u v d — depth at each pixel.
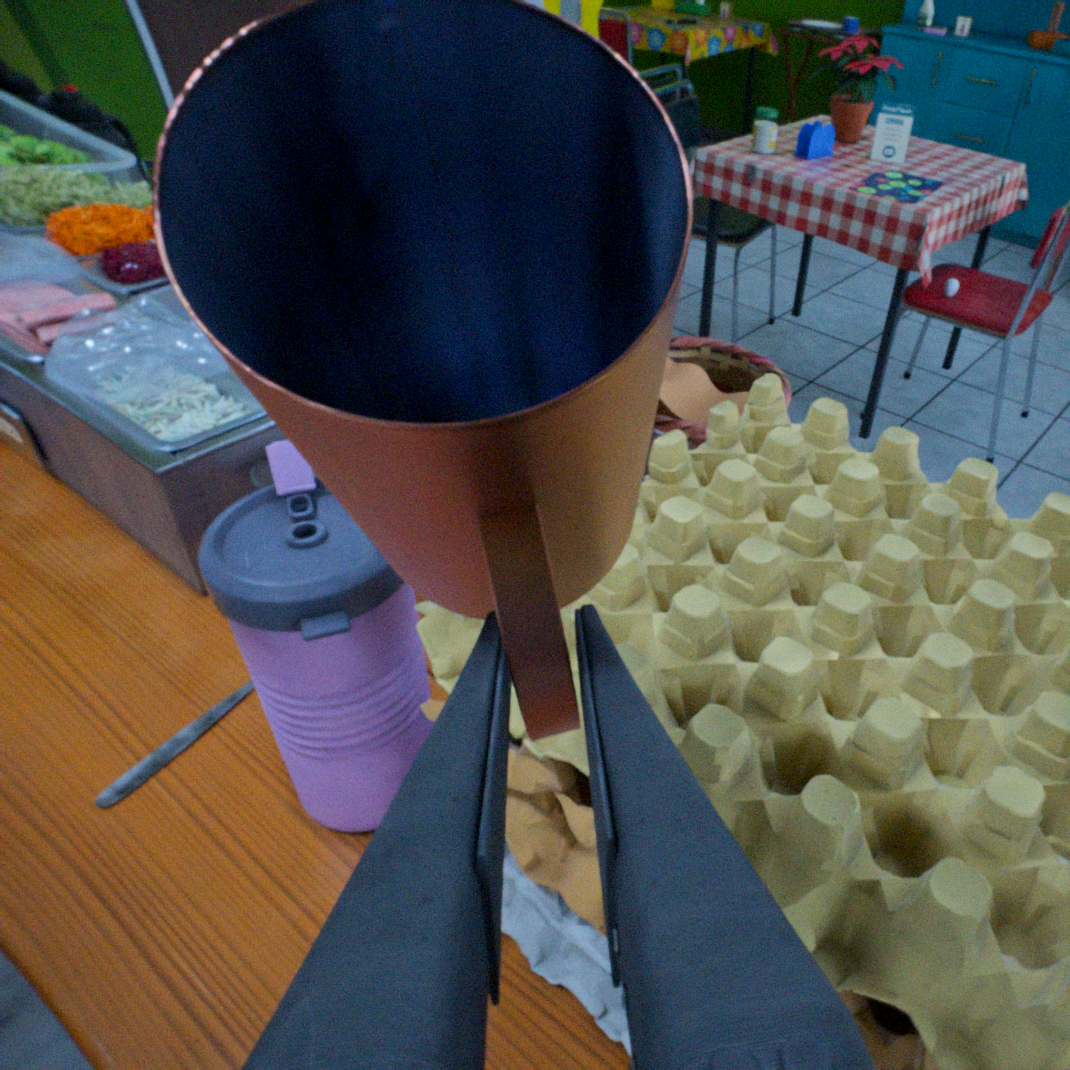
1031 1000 0.263
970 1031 0.272
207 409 0.703
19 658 0.627
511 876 0.443
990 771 0.345
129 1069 0.432
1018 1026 0.262
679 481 0.470
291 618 0.410
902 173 2.617
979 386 3.199
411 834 0.099
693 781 0.110
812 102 5.219
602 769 0.115
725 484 0.441
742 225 3.034
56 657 0.629
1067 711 0.331
